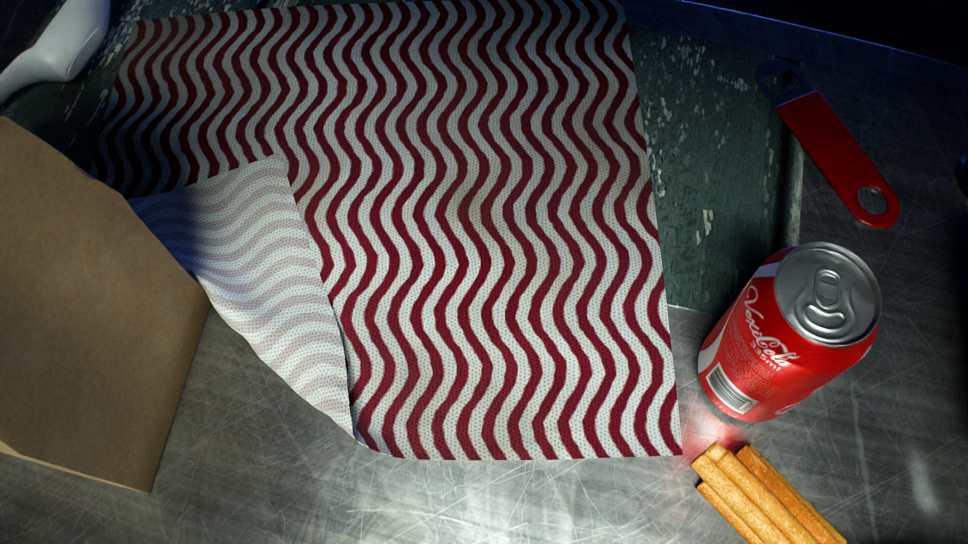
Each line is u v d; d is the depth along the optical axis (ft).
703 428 1.297
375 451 1.300
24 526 1.247
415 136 1.575
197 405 1.344
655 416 1.306
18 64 1.591
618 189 1.503
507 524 1.238
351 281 1.440
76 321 1.030
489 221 1.479
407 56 1.674
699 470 1.207
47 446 0.958
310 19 1.738
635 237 1.455
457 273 1.437
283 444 1.309
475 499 1.258
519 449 1.290
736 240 1.449
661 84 1.623
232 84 1.659
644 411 1.311
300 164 1.555
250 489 1.275
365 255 1.459
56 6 1.820
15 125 0.816
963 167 1.492
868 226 1.462
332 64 1.672
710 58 1.654
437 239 1.465
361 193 1.518
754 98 1.601
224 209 1.509
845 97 1.607
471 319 1.398
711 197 1.494
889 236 1.451
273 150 1.573
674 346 1.366
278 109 1.621
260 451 1.304
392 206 1.502
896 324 1.367
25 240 0.890
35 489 1.278
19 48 1.770
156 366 1.258
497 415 1.317
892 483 1.237
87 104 1.661
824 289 0.990
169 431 1.323
